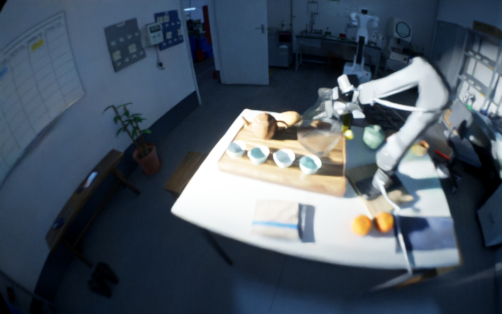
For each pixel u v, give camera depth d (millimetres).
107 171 1102
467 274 611
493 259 530
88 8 648
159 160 1765
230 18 2431
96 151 1185
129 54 1275
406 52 2761
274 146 674
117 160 1196
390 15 2689
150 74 1645
